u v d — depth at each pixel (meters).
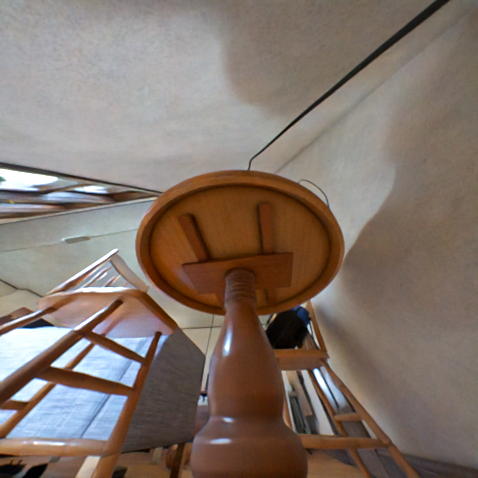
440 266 0.313
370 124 0.399
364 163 0.440
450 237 0.289
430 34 0.247
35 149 0.415
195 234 0.488
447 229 0.291
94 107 0.298
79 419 0.483
